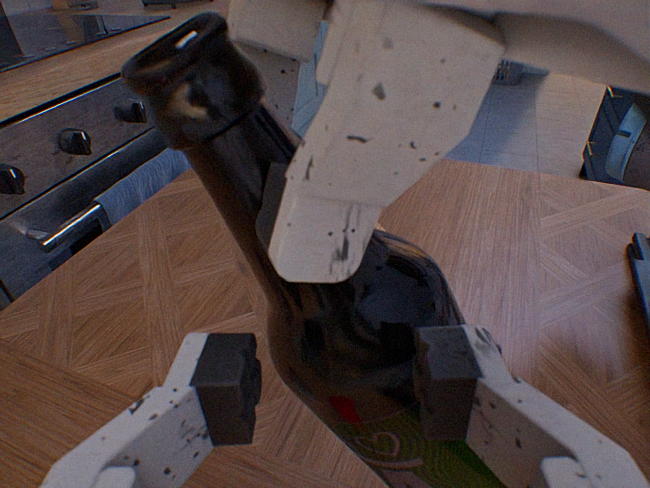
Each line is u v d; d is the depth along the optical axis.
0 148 0.556
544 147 2.366
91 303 0.504
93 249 0.589
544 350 0.429
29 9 1.107
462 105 0.060
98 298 0.511
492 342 0.083
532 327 0.454
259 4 0.100
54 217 0.654
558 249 0.556
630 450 0.345
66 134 0.633
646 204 0.634
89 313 0.491
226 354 0.084
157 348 0.448
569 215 0.617
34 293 0.521
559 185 0.685
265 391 0.403
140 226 0.630
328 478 0.338
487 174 0.720
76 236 0.700
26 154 0.591
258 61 0.110
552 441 0.063
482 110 2.831
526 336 0.444
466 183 0.698
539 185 0.687
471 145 2.410
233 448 0.360
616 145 0.374
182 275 0.539
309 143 0.064
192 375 0.079
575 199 0.651
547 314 0.467
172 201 0.683
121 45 0.709
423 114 0.058
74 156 0.666
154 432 0.070
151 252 0.579
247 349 0.086
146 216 0.651
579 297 0.486
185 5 1.038
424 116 0.058
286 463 0.349
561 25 0.052
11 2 1.061
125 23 0.846
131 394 0.404
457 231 0.595
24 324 0.480
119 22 0.860
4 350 0.450
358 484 0.334
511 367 0.415
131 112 0.731
